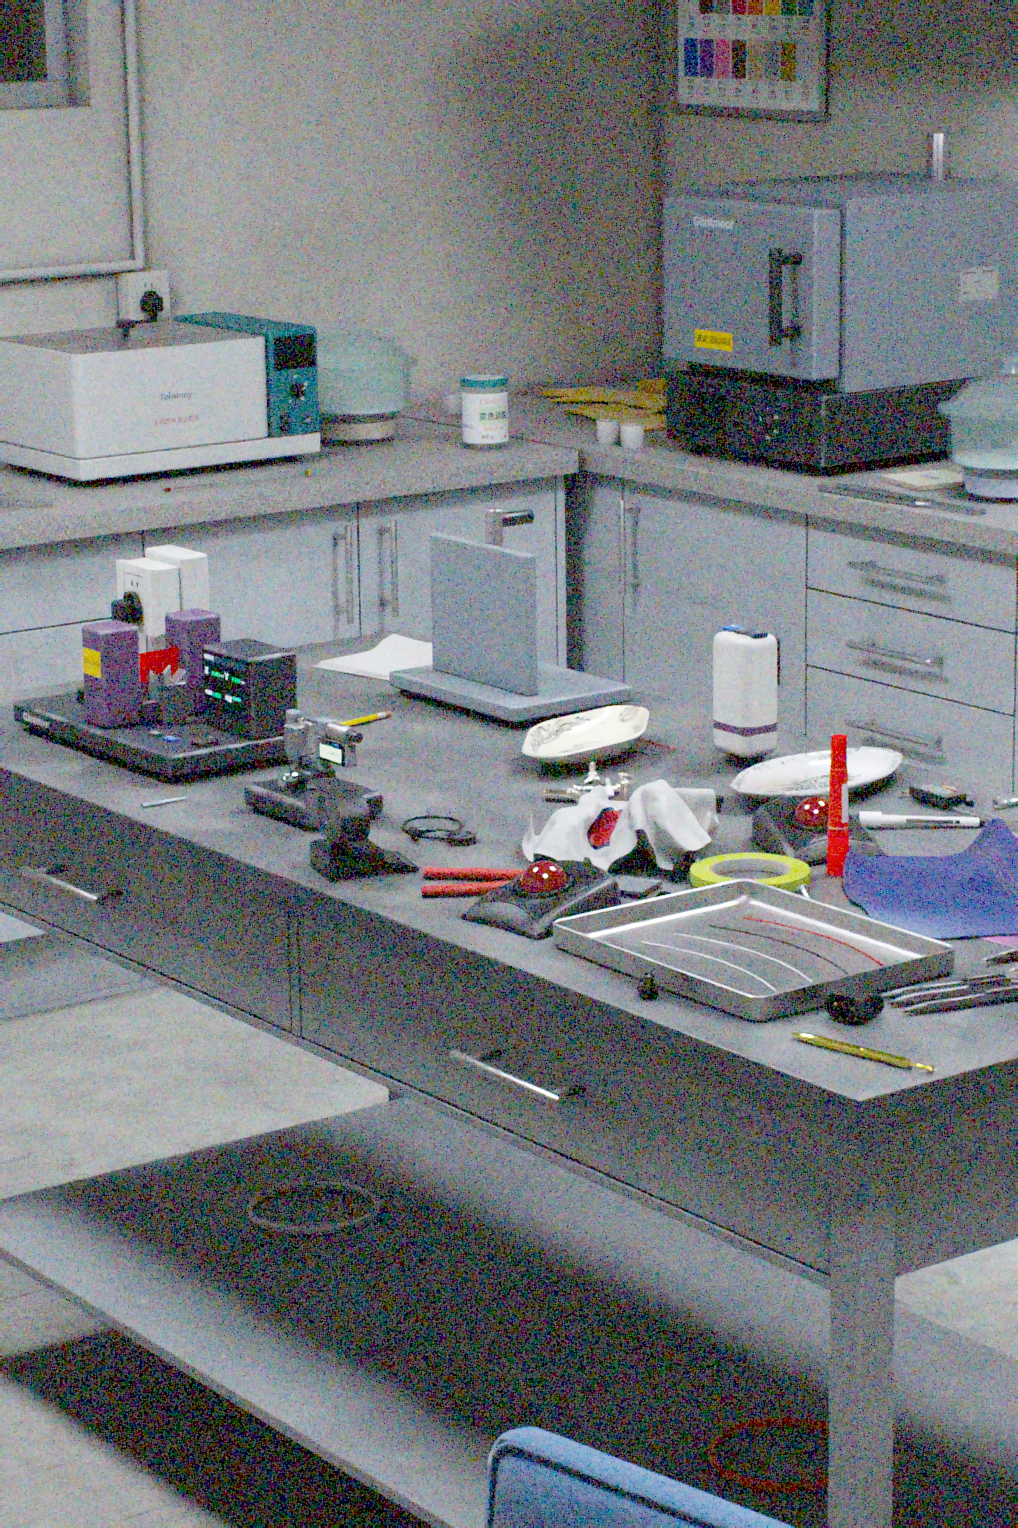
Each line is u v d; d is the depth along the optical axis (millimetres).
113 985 5949
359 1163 4507
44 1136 5269
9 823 4051
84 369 5807
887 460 6032
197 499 5746
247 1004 3671
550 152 6856
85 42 6222
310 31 6482
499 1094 3313
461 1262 4174
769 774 3827
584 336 6989
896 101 6443
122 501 5733
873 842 3539
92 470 5851
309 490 5873
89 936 3934
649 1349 3916
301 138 6513
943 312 5934
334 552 5975
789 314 5828
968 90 6287
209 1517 4016
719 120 6856
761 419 5921
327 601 5985
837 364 5828
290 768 3738
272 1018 3634
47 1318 4589
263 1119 5329
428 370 6780
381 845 3617
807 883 3445
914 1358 3881
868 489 5701
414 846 3611
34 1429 4255
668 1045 3028
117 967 5947
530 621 4125
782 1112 2968
